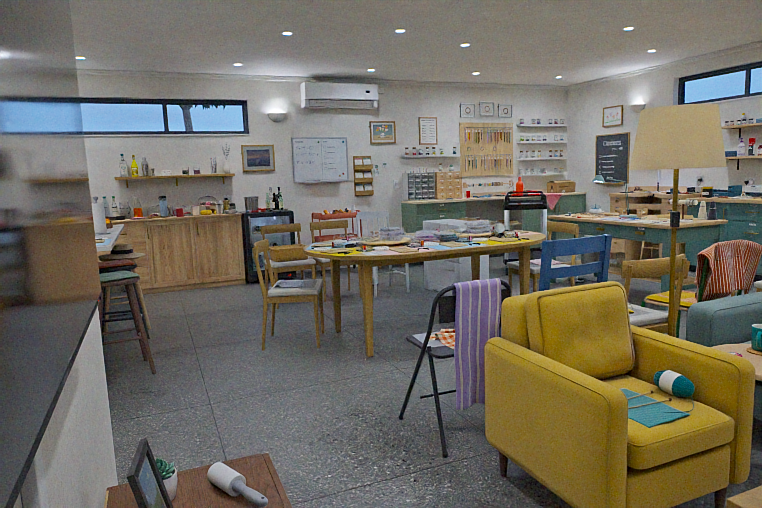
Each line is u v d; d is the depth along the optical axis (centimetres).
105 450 162.2
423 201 765.9
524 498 217.5
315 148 747.7
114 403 327.2
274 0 413.6
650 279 520.8
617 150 815.7
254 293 630.1
